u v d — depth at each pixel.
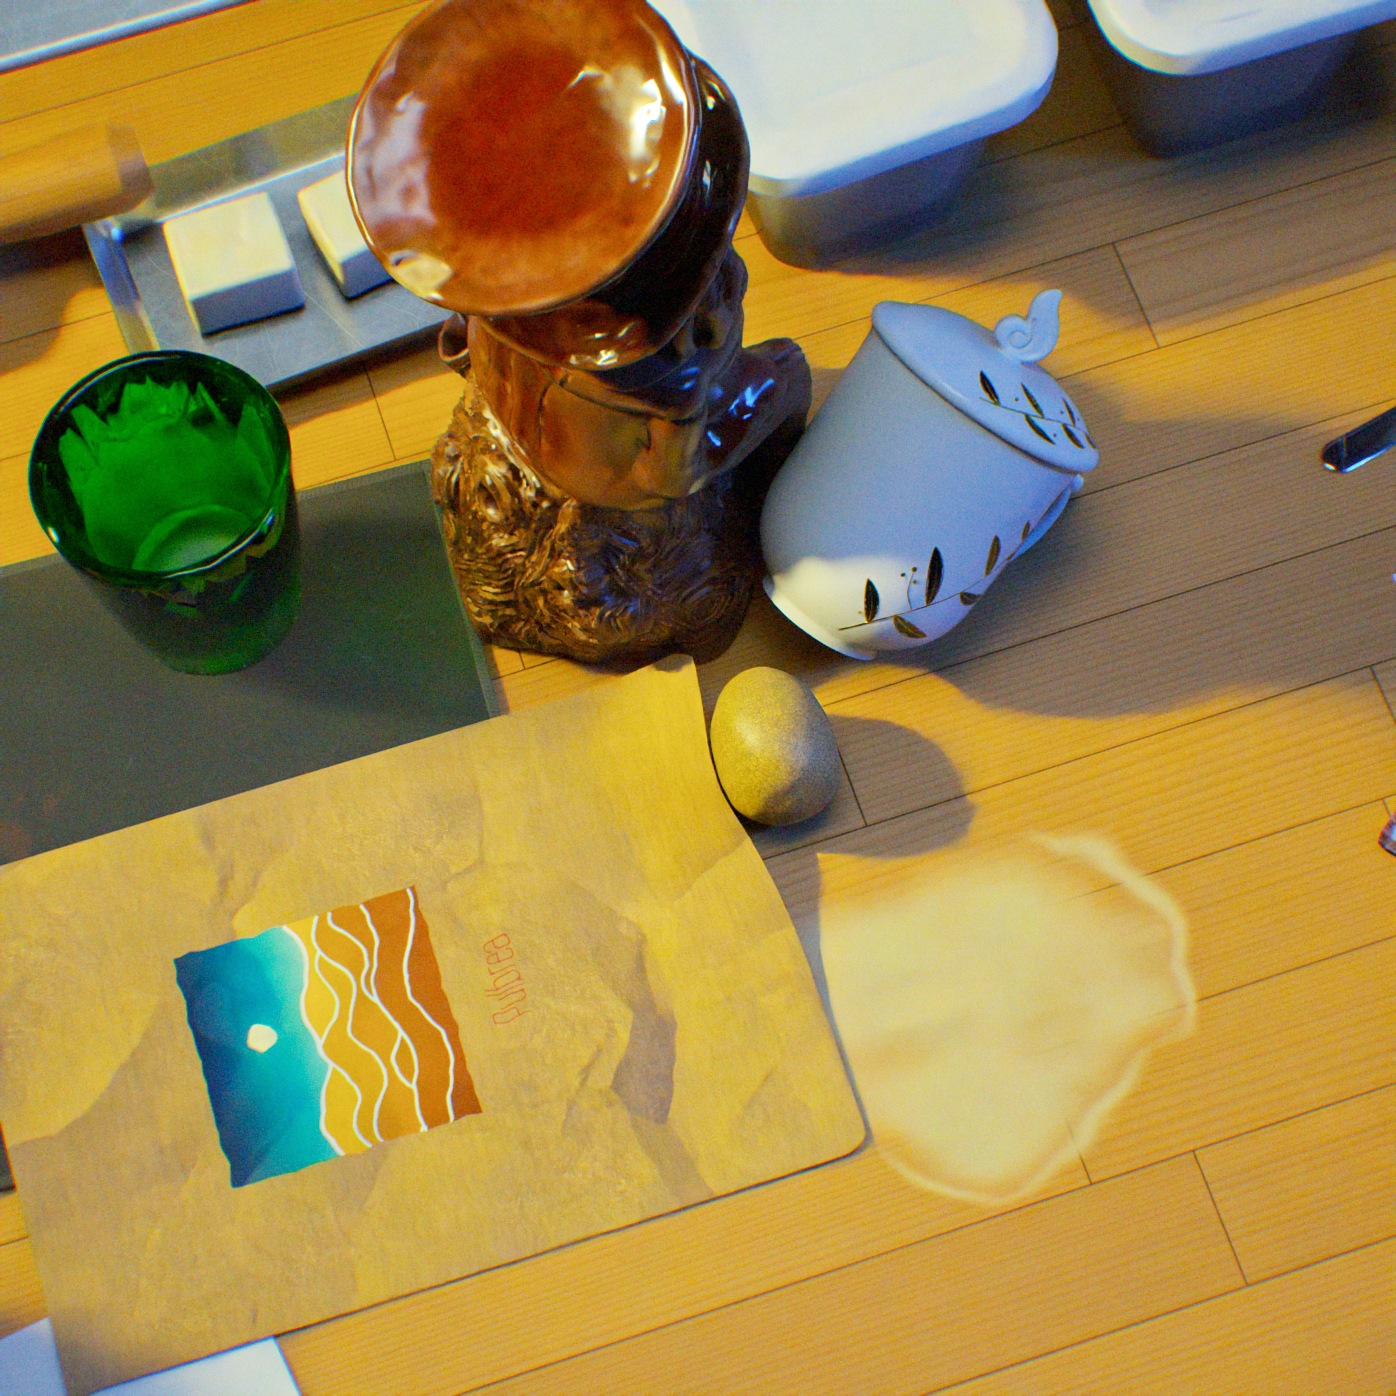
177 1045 0.998
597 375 0.884
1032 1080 0.988
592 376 0.885
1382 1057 0.988
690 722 1.016
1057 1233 0.970
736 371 0.935
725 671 1.047
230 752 1.038
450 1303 0.967
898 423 0.963
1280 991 0.997
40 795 1.034
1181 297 1.097
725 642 1.043
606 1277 0.969
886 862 1.019
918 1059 0.992
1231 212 1.109
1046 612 1.051
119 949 1.011
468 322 1.028
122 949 1.011
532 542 0.993
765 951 1.003
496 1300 0.967
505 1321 0.965
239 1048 0.997
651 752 1.025
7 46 1.154
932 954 1.005
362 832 1.024
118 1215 0.978
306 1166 0.982
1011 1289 0.963
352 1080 0.991
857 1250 0.970
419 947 1.008
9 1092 0.994
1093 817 1.022
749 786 0.991
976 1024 0.996
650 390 0.893
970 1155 0.980
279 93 1.142
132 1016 1.002
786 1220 0.974
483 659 1.048
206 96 1.142
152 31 1.161
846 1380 0.954
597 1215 0.975
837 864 1.019
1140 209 1.111
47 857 1.024
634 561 0.992
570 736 1.035
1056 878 1.015
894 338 0.964
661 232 0.784
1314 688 1.038
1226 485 1.068
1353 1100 0.983
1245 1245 0.966
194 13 1.160
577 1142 0.984
